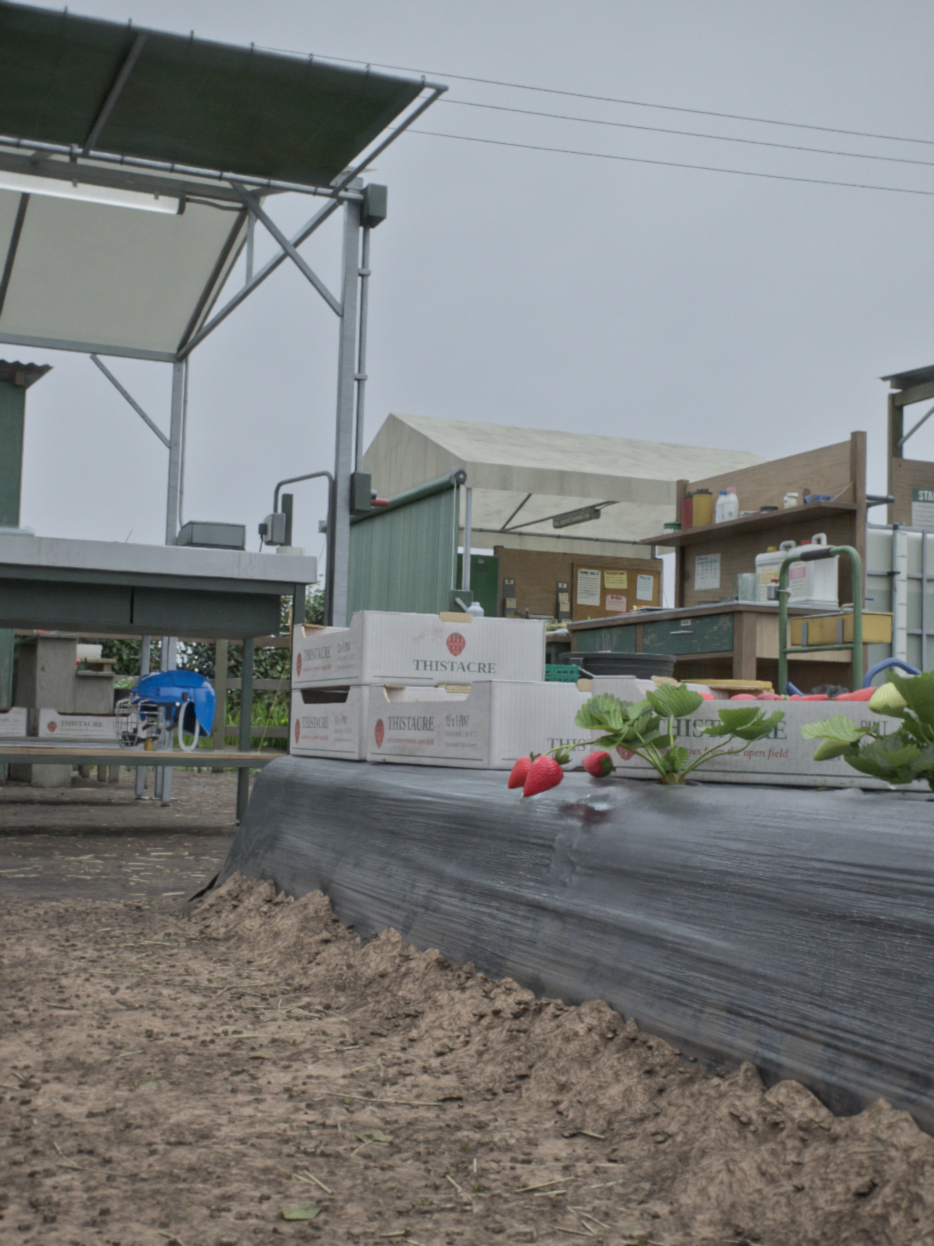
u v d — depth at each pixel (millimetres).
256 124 4662
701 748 1885
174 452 7766
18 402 8678
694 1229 1118
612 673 2983
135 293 7297
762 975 1358
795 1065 1271
